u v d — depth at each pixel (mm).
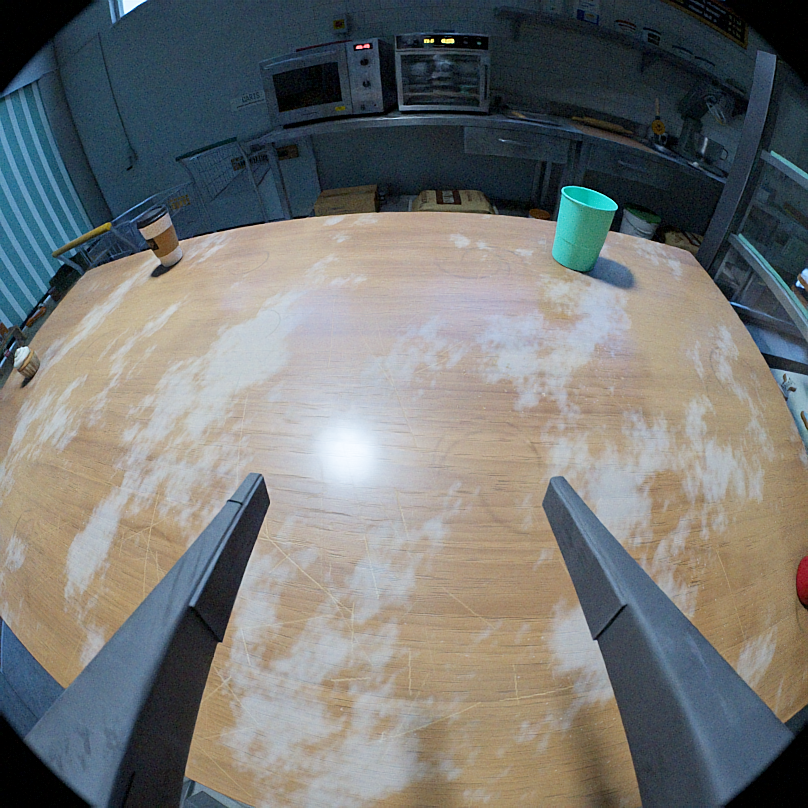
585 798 95
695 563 187
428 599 200
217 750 127
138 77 1098
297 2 924
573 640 174
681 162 1100
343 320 355
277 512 239
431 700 160
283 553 220
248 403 298
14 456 270
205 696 153
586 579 66
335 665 175
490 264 406
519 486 242
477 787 117
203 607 51
